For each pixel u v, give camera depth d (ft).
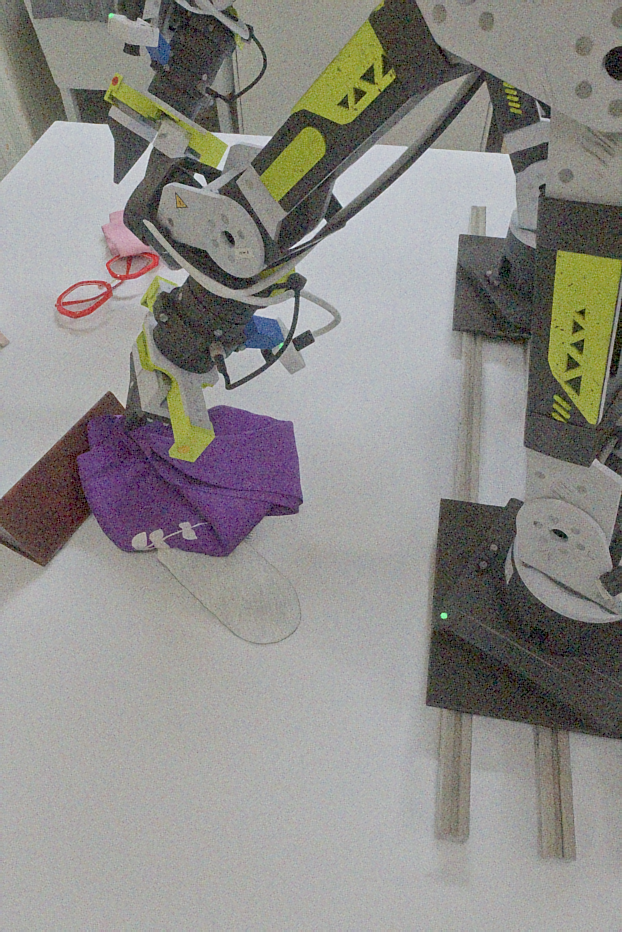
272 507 2.013
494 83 1.978
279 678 1.695
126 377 2.387
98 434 1.980
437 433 2.201
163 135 2.292
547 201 0.898
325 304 1.649
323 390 2.333
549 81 0.798
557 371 1.071
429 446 2.167
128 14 2.085
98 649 1.750
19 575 1.891
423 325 2.542
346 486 2.071
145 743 1.600
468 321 2.421
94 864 1.444
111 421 2.025
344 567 1.892
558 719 1.538
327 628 1.778
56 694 1.677
